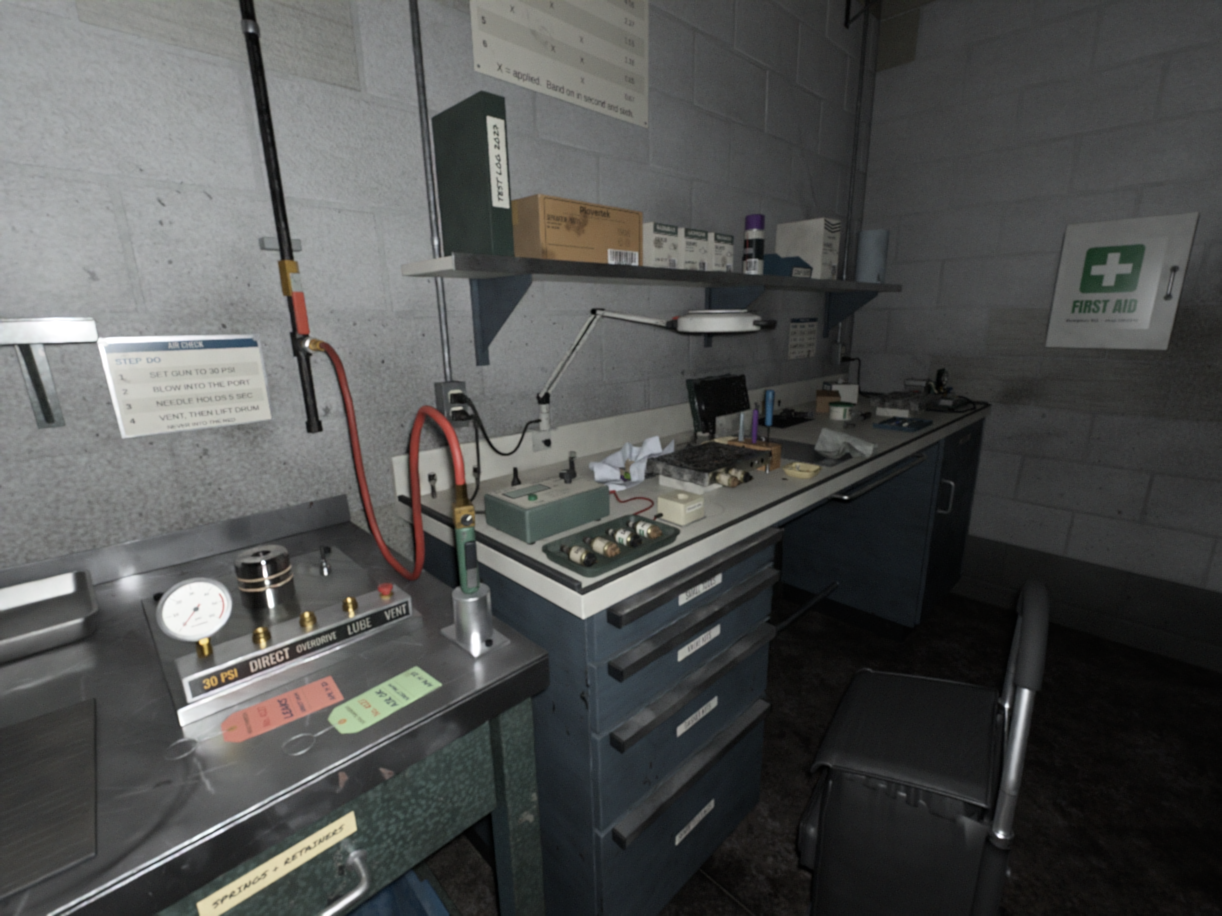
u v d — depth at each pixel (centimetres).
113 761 54.1
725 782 125.2
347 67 104.6
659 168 165.9
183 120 89.7
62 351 84.7
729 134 185.4
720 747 115.6
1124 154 197.6
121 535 93.2
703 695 111.8
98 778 52.1
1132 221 189.5
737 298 183.1
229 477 102.6
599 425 163.2
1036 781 159.8
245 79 94.6
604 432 165.1
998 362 236.1
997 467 243.7
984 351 239.2
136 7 83.8
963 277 239.2
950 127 232.3
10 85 76.7
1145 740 174.3
